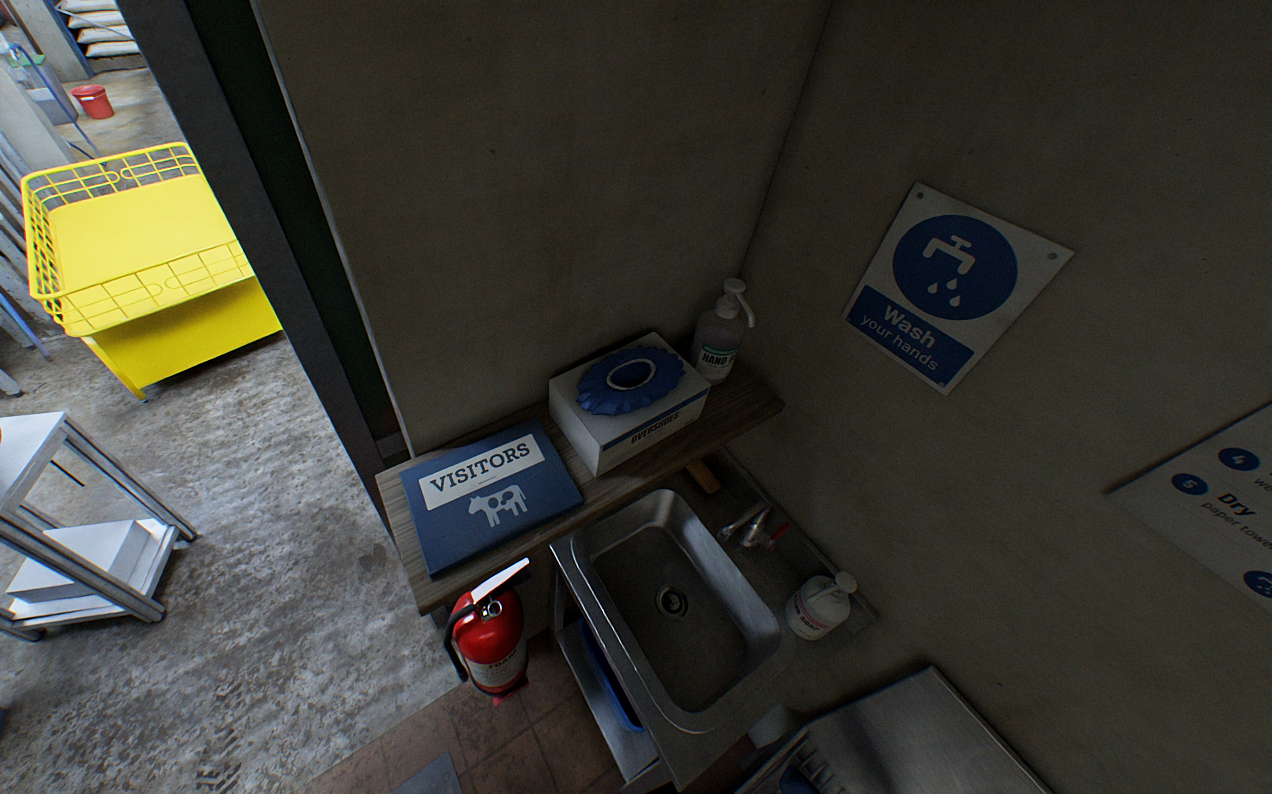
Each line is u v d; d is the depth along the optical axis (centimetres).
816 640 87.4
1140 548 49.3
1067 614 57.2
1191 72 37.2
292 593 169.0
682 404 68.9
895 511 73.4
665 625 100.6
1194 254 40.0
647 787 102.0
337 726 143.3
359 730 142.8
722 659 96.5
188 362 225.2
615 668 84.0
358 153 41.2
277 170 55.0
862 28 55.9
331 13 34.6
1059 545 55.6
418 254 50.2
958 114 50.7
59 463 202.5
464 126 44.5
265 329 241.3
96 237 229.0
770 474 96.0
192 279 208.2
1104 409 48.2
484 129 45.6
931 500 67.6
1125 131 41.0
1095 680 56.9
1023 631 62.4
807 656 85.6
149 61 43.8
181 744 139.5
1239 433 40.8
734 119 61.7
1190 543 45.6
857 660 91.6
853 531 82.0
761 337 85.9
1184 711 50.5
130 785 133.1
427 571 58.5
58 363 242.1
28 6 490.2
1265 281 37.3
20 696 146.5
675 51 51.1
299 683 150.5
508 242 55.3
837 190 64.8
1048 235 47.6
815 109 63.8
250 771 135.7
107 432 214.0
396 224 46.9
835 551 87.2
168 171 392.2
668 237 69.5
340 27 35.3
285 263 61.1
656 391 67.0
